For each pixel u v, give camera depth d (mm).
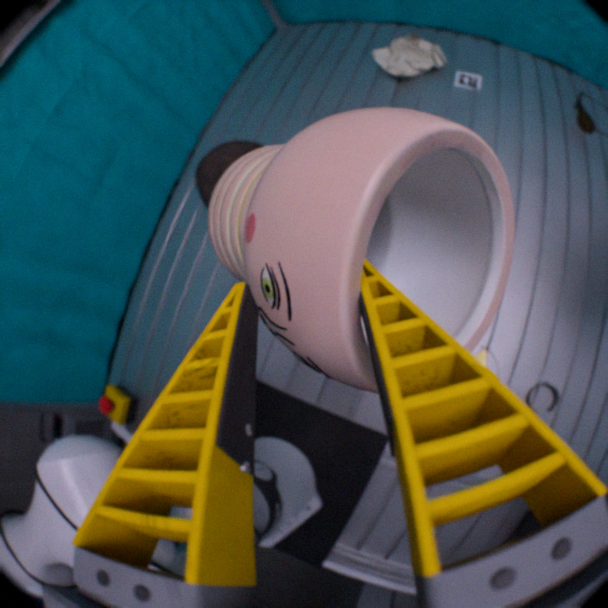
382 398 77
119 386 644
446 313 182
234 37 661
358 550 448
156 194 683
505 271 149
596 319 391
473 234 170
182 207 705
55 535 130
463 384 64
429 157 160
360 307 103
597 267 402
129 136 544
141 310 685
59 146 405
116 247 631
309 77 676
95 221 555
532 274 448
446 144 100
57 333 529
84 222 531
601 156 413
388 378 71
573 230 429
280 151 123
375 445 448
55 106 355
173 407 82
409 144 89
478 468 67
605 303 394
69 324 560
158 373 637
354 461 452
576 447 361
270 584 1181
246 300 116
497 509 389
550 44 418
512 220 138
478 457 60
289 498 391
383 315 96
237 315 106
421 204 193
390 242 208
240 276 220
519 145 495
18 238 391
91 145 472
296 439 486
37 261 451
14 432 970
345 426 467
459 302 177
